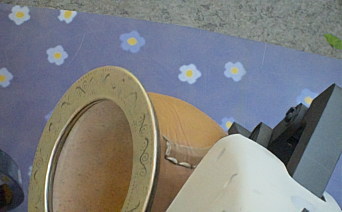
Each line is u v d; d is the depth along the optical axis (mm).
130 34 741
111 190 435
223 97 721
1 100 709
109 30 741
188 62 733
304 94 726
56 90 716
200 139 378
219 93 722
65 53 730
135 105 368
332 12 1659
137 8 1639
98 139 423
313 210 271
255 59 737
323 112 305
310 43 1628
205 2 1653
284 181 276
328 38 1633
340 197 690
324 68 737
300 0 1666
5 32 736
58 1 1637
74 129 415
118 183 437
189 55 736
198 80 726
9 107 707
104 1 1642
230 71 731
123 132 427
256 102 721
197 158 371
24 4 1630
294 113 331
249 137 354
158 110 374
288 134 332
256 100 721
